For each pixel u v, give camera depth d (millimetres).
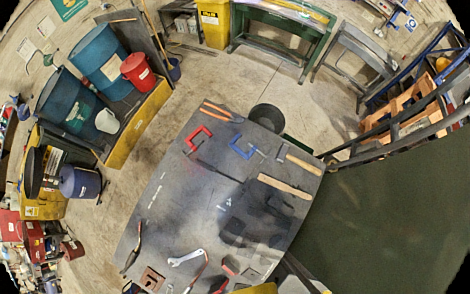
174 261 541
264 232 608
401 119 384
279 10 1053
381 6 501
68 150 992
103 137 1331
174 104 1769
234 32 1713
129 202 1410
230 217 629
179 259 548
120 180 1479
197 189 663
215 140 731
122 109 1445
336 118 1752
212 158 706
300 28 1219
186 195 654
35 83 495
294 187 668
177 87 1848
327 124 1720
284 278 567
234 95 1807
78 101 873
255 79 1891
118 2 950
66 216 1228
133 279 489
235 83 1864
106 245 1204
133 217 608
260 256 569
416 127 297
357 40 1021
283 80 1902
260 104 1054
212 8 1313
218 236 596
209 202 647
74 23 601
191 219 622
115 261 512
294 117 1734
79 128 1010
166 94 1710
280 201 650
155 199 642
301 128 1693
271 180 639
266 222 622
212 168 692
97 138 1318
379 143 569
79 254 963
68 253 760
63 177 823
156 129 1670
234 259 567
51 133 729
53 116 645
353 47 1109
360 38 977
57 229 977
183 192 657
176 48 2114
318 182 674
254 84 1865
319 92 1869
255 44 1649
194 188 664
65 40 639
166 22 2015
